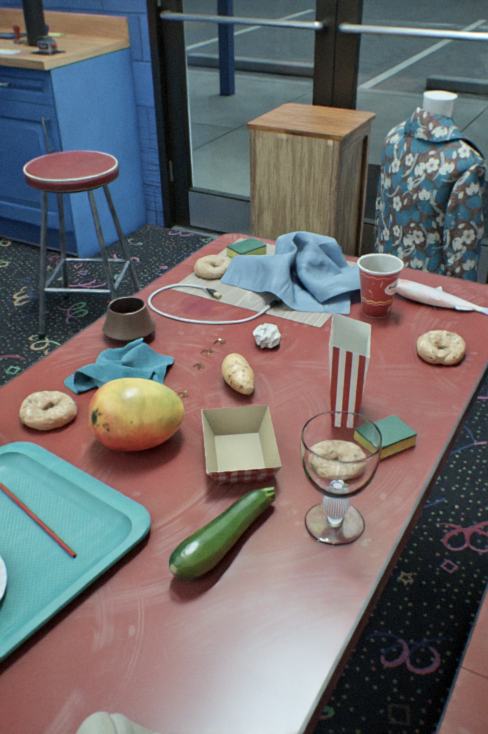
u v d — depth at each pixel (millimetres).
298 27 2905
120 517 1002
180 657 833
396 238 2542
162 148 3562
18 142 3263
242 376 1240
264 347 1395
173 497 1053
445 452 1133
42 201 2635
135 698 791
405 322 1467
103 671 819
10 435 1179
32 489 1066
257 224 2962
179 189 3682
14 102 3156
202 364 1348
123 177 3573
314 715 785
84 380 1294
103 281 3290
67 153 2735
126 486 1074
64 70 3042
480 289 1583
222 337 1428
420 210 2402
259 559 953
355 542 976
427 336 1364
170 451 1140
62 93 3067
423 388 1273
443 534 1976
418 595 1807
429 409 1222
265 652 837
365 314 1493
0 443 1162
